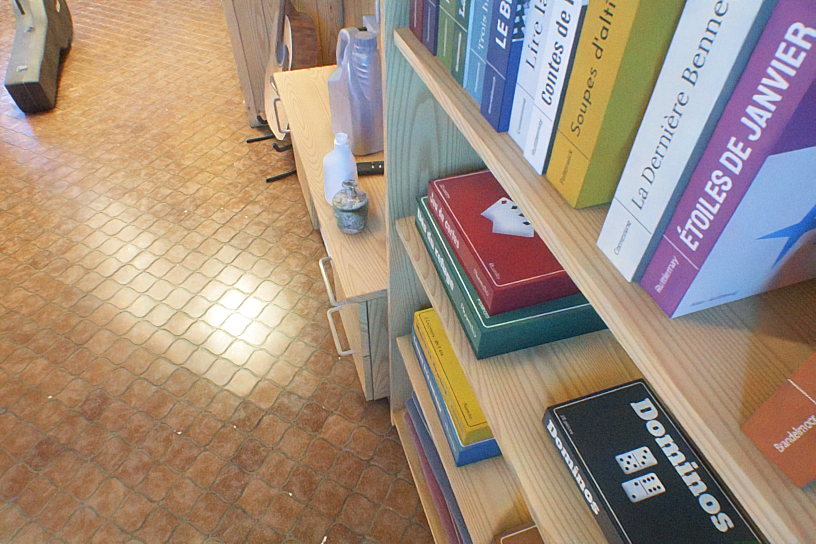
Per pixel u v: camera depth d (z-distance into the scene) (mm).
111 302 1723
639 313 336
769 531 255
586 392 658
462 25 516
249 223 2012
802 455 249
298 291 1764
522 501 894
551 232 394
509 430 621
